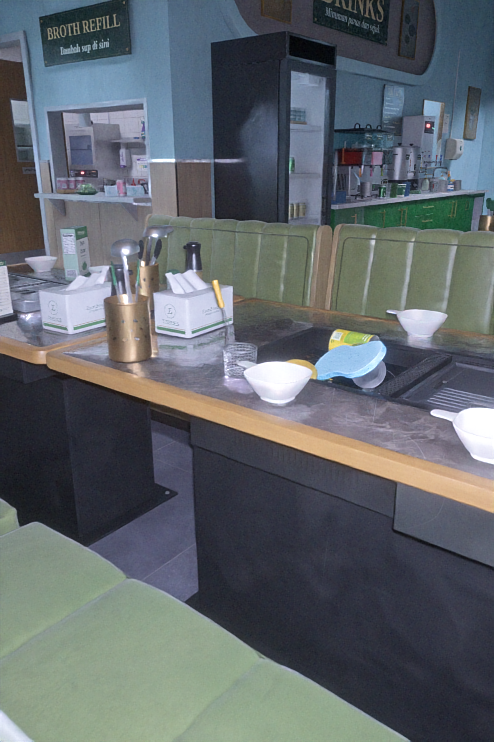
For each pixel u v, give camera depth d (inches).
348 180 207.38
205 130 165.78
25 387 76.85
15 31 184.77
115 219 178.11
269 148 157.06
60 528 80.58
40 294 62.85
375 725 33.59
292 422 40.65
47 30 174.53
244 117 159.33
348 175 206.91
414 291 96.92
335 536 51.51
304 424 40.39
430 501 35.09
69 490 76.77
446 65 276.75
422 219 227.33
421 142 252.40
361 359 49.86
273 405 43.56
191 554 75.65
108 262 185.15
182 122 158.69
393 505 43.26
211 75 163.56
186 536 79.30
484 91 318.97
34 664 37.30
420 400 45.95
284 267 107.57
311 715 34.04
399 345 57.77
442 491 33.91
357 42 215.66
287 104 151.27
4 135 222.31
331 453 38.03
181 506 86.24
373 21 219.22
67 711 33.98
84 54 167.94
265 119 155.58
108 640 39.15
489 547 33.57
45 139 189.50
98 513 80.13
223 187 169.53
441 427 39.82
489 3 300.38
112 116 356.32
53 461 77.36
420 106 264.72
